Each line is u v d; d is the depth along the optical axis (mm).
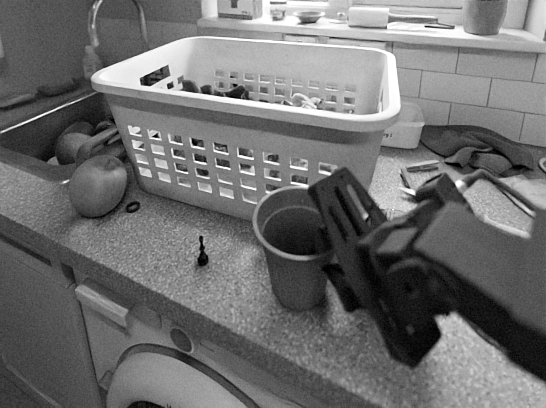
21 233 542
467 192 593
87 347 672
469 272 170
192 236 505
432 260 184
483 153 655
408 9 902
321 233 314
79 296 567
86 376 678
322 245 311
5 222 557
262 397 476
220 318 387
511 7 803
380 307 274
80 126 971
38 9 1074
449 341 361
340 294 296
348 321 382
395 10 917
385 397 316
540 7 717
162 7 1090
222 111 445
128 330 591
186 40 812
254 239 498
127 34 1180
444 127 799
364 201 305
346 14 976
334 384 328
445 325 377
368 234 290
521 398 310
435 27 825
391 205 564
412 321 217
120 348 621
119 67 607
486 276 167
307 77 751
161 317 525
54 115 956
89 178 513
